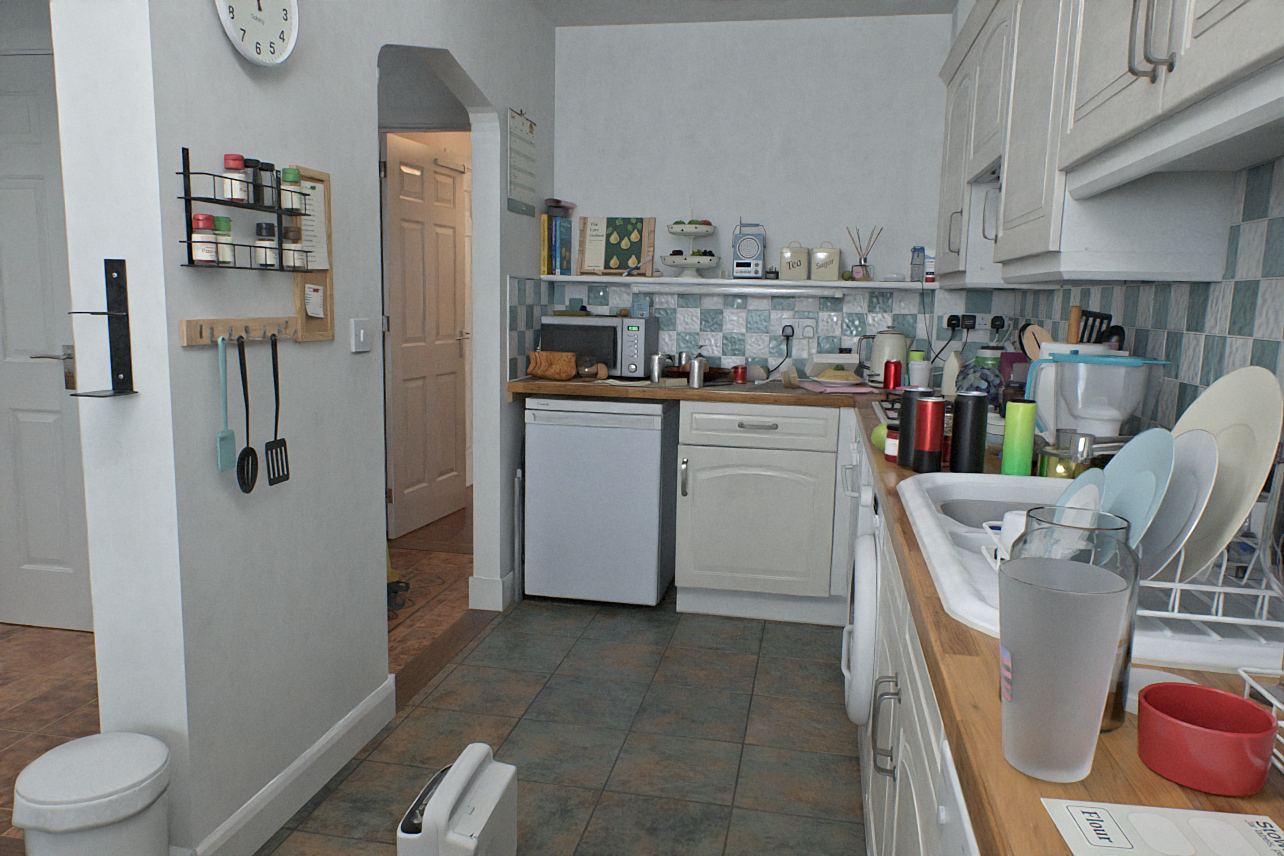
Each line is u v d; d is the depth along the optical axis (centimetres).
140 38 163.0
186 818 185.0
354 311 237.9
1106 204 175.0
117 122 166.2
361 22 234.2
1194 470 99.7
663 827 217.3
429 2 272.4
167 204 168.8
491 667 307.6
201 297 179.2
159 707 182.5
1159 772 67.9
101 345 173.4
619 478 356.0
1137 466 104.6
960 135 308.7
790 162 384.3
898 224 379.5
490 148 336.8
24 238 312.3
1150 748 68.6
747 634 342.9
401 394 458.0
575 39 394.2
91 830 156.3
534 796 229.3
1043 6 194.6
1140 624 97.9
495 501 356.2
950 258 316.9
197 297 178.1
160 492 175.5
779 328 394.1
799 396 335.8
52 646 317.0
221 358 180.4
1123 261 175.8
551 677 300.7
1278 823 62.3
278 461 201.7
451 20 288.5
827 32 374.3
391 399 449.8
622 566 360.9
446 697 283.9
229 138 185.2
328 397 227.4
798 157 383.4
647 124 393.4
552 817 220.3
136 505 176.9
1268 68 97.3
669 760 248.6
